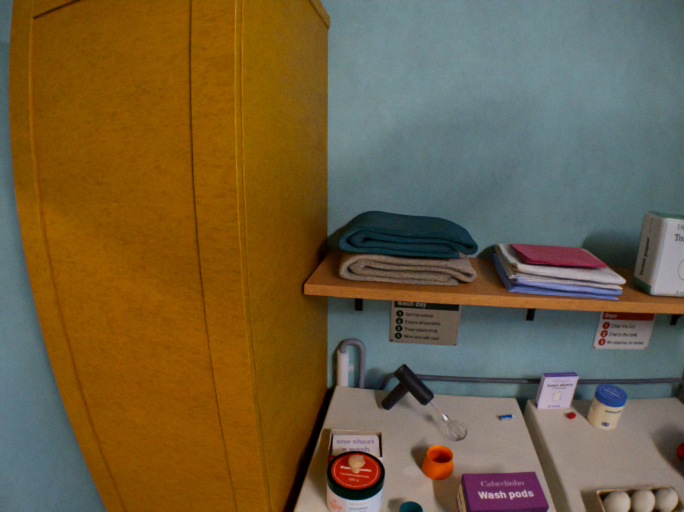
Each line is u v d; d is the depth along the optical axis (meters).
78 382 0.720
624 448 0.865
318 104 0.948
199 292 0.594
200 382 0.646
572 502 0.727
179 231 0.571
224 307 0.583
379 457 0.879
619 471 0.789
